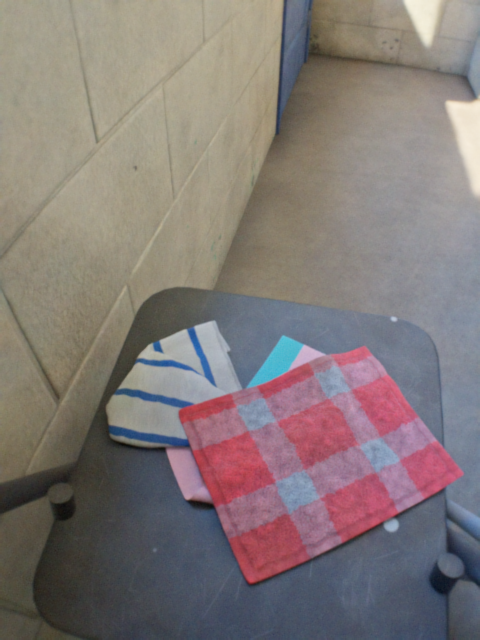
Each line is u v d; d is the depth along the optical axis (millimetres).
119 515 367
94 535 354
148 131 595
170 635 306
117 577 333
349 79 2303
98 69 436
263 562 340
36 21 326
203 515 369
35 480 345
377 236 1365
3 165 332
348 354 481
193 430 409
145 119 577
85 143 445
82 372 536
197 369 458
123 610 316
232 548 347
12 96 323
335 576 337
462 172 1662
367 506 366
